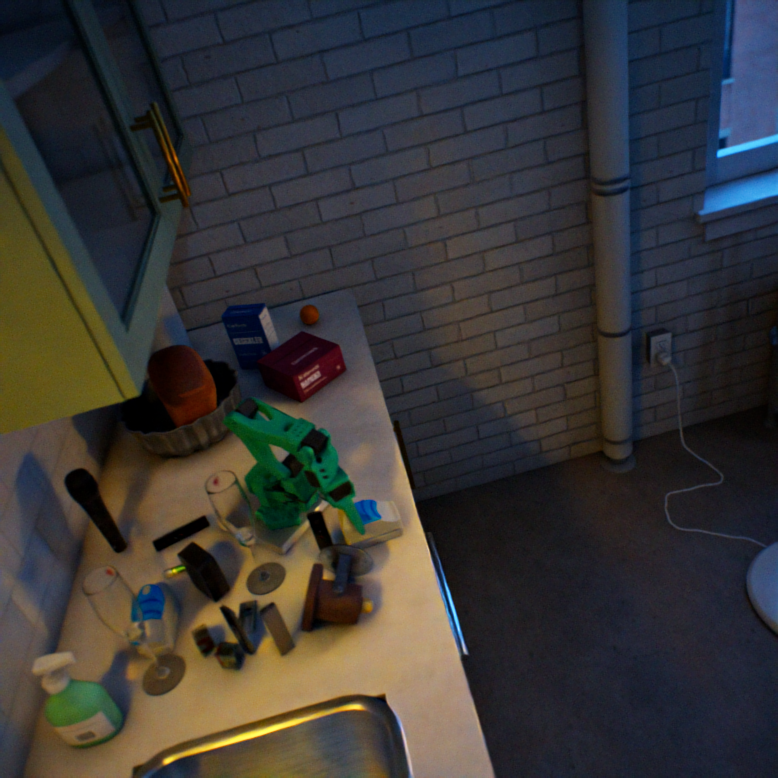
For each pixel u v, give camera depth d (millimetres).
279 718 954
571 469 2503
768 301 2315
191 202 1812
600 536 2239
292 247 1926
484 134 1850
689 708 1756
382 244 1968
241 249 1904
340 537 1202
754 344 2405
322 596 1021
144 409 1574
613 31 1647
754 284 2268
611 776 1667
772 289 2291
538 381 2327
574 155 1925
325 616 1024
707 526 2186
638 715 1768
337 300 1912
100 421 1561
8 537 1084
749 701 1740
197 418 1412
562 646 1961
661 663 1864
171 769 948
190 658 1065
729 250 2180
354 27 1658
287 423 1119
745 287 2268
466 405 2329
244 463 1420
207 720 975
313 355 1564
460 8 1676
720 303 2285
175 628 1106
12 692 991
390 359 2179
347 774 1021
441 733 893
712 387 2478
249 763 972
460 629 1356
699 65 1851
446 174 1891
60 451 1332
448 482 2502
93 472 1453
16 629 1041
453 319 2141
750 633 1880
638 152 1953
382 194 1890
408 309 2094
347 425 1452
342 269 1987
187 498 1368
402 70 1729
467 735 885
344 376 1602
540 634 2004
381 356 2167
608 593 2067
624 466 2447
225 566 1202
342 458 1370
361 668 991
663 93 1875
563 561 2191
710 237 2124
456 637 1341
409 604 1062
